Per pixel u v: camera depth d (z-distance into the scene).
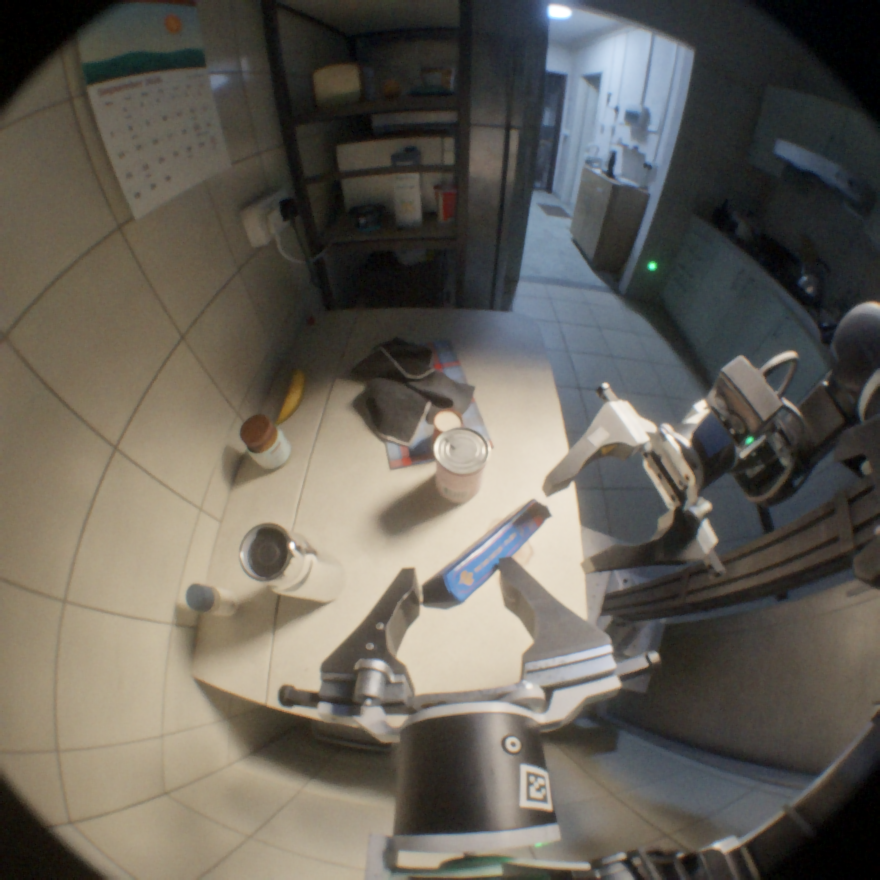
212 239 0.386
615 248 2.181
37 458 0.157
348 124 0.775
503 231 1.315
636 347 1.822
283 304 0.671
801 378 0.860
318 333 0.755
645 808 0.222
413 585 0.175
